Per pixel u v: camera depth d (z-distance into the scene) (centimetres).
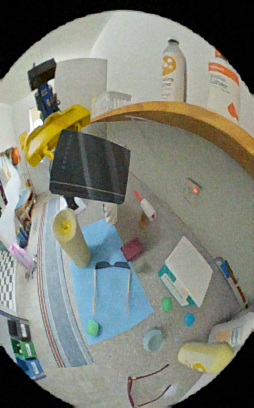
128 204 59.0
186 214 40.4
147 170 58.4
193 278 21.0
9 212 94.0
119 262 31.4
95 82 52.6
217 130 6.3
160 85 24.9
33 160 13.1
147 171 58.7
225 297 16.6
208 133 11.4
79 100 58.1
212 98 5.1
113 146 19.0
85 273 31.8
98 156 17.7
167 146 39.1
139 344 16.5
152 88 29.3
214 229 26.7
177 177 40.0
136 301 26.3
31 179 192.4
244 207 11.8
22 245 110.0
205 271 21.4
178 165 37.4
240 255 13.3
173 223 48.1
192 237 37.6
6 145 63.9
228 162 15.1
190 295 18.1
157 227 48.0
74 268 32.4
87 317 21.6
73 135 14.7
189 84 13.9
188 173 33.8
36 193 222.4
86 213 53.0
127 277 32.0
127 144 68.4
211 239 28.6
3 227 68.8
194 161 29.2
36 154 13.0
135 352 14.5
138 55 19.2
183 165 34.9
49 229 150.0
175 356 10.3
